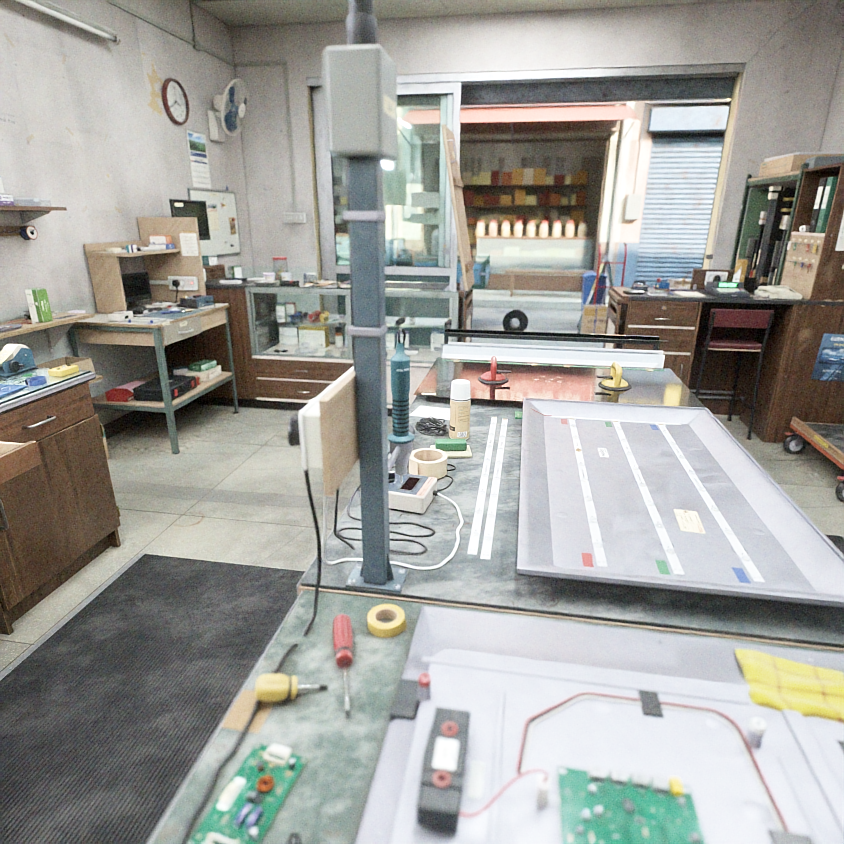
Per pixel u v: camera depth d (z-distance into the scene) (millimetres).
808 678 744
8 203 2699
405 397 1094
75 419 2199
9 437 1917
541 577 947
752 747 641
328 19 4689
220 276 4411
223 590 2231
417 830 553
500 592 977
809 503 2940
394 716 694
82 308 3444
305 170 5177
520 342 6642
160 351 3273
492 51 4611
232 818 606
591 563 1021
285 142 5123
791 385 3588
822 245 3312
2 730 1621
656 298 3545
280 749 677
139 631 2007
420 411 1874
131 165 3784
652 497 1263
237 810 614
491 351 2517
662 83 4716
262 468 3307
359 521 1200
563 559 1033
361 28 704
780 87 4369
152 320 3240
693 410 1745
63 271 3284
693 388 4157
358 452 908
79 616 2081
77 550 2250
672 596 969
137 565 2384
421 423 1692
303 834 593
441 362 2379
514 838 546
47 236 3159
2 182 2870
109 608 2124
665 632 885
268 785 633
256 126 5119
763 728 630
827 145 4351
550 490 1292
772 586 961
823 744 646
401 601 952
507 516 1224
